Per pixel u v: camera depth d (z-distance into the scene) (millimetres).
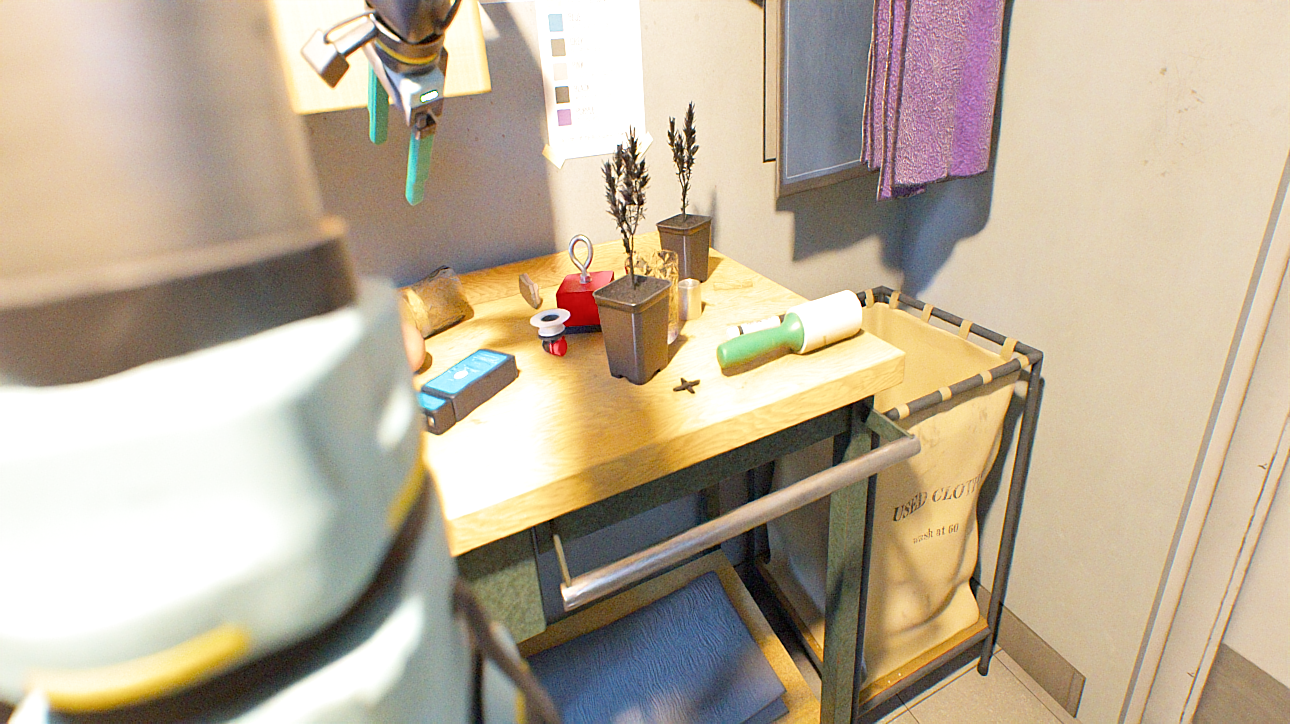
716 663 1126
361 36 447
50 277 100
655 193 1154
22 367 98
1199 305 896
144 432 101
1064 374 1124
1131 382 1010
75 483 101
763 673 1090
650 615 1226
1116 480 1064
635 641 1185
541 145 1037
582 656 1159
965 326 1204
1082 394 1097
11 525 101
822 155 1086
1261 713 996
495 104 987
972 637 1272
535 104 1013
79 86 95
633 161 635
